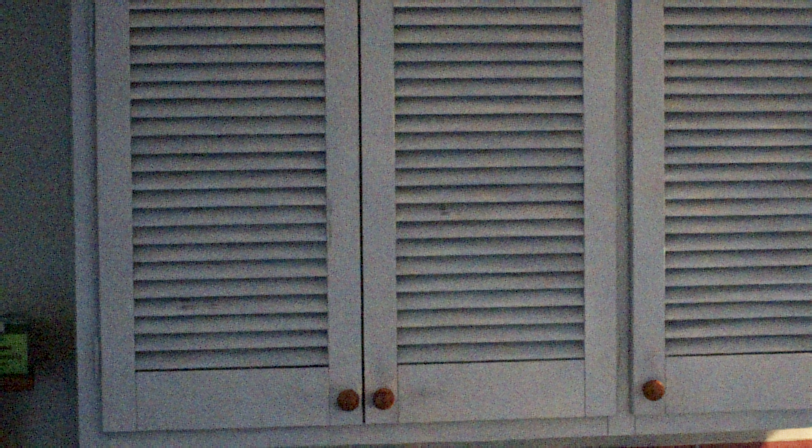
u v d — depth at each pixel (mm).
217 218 3139
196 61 3116
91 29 3096
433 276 3207
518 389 3229
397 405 3200
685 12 3245
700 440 3632
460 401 3215
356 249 3173
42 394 3438
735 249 3275
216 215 3141
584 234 3231
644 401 3264
